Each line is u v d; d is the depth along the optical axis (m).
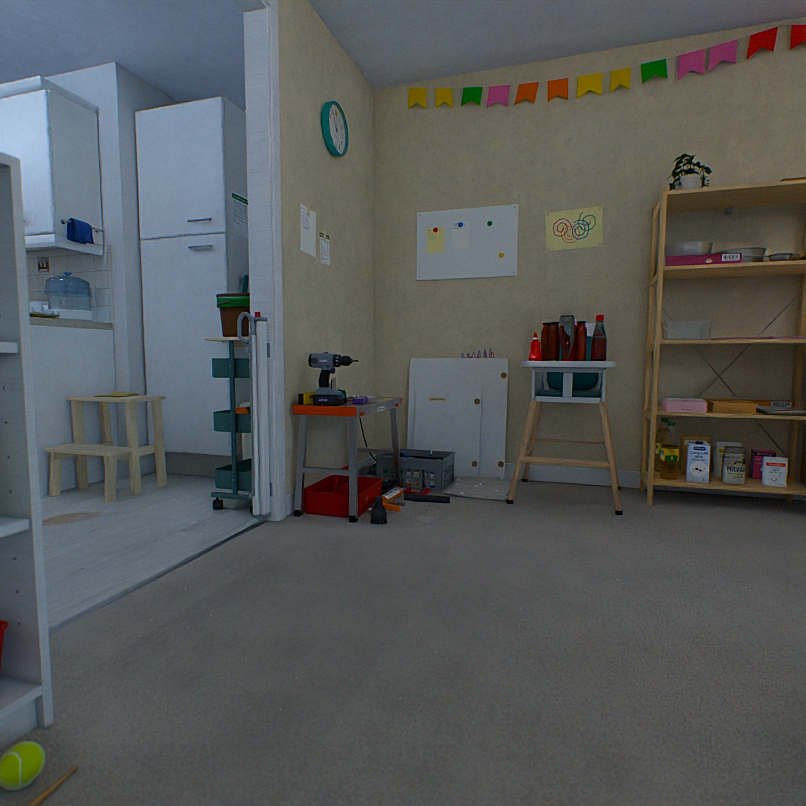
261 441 2.204
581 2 2.395
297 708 1.059
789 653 1.266
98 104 2.953
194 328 3.004
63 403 2.771
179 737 0.976
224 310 2.369
